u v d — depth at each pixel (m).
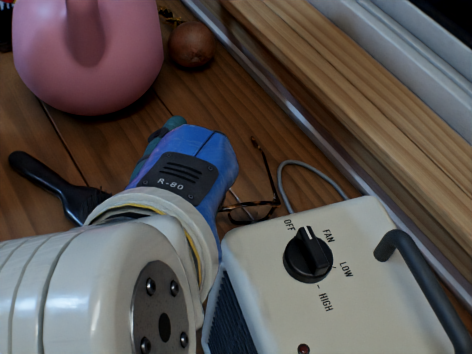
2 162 0.649
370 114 0.621
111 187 0.647
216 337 0.454
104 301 0.130
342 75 0.666
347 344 0.311
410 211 0.633
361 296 0.334
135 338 0.137
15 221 0.598
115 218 0.221
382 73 0.676
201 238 0.218
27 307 0.134
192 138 0.302
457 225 0.533
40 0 0.590
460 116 0.607
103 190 0.643
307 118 0.770
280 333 0.311
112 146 0.689
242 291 0.333
